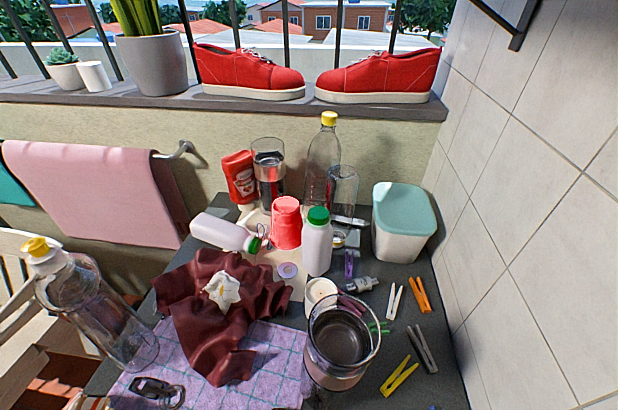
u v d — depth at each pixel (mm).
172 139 760
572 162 255
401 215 545
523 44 343
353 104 609
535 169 304
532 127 314
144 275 1301
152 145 785
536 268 289
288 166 757
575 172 251
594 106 236
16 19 727
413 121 620
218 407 383
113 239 947
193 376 415
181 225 956
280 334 465
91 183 774
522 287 307
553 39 292
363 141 672
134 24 600
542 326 273
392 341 457
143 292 1423
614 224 210
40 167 763
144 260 1210
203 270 513
